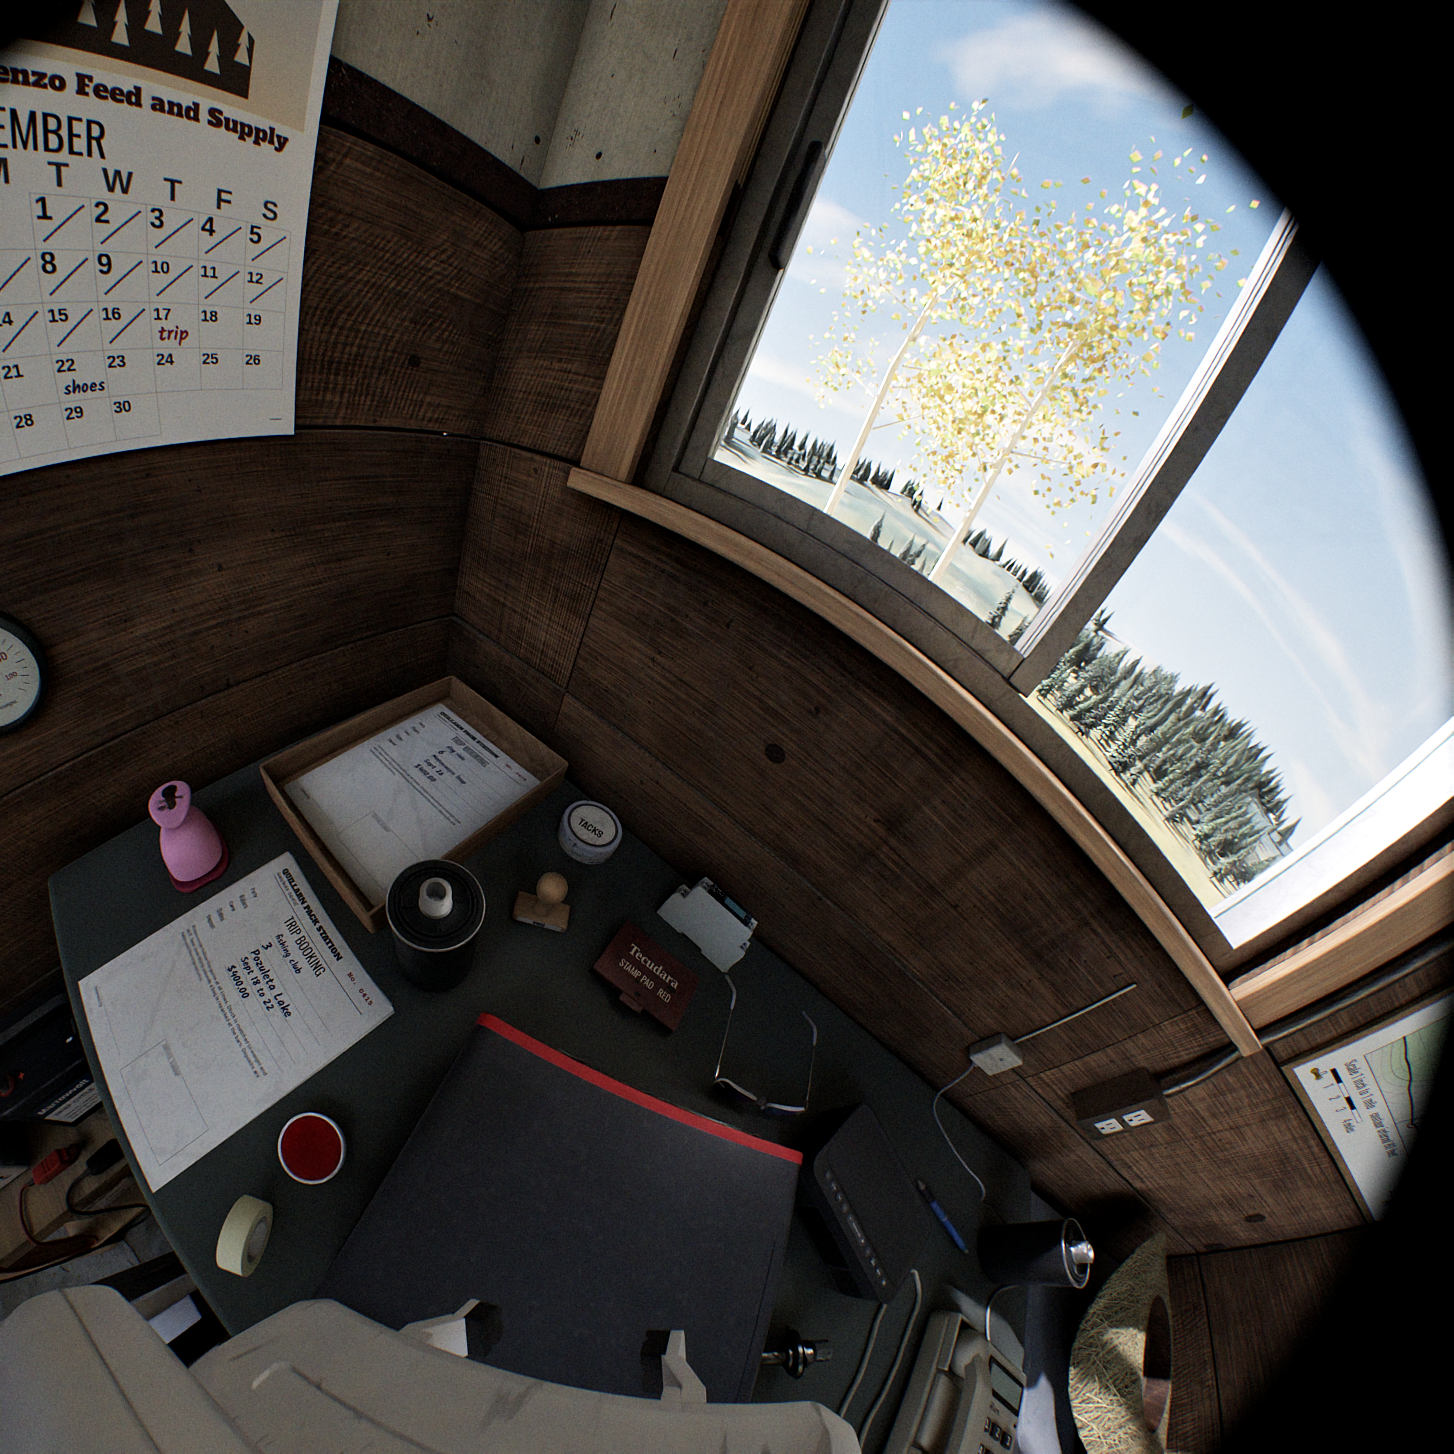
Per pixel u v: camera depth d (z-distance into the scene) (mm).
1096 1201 240
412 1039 330
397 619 572
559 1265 171
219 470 257
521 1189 200
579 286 284
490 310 324
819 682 361
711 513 366
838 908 448
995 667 258
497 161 182
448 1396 55
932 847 339
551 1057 266
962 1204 279
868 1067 408
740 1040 408
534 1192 201
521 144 176
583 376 345
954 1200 284
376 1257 149
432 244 227
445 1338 89
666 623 442
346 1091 281
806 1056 407
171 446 209
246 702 441
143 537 236
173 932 304
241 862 381
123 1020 233
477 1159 207
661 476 376
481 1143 215
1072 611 192
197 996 279
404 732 573
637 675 498
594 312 295
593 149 178
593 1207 200
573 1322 147
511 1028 274
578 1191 206
